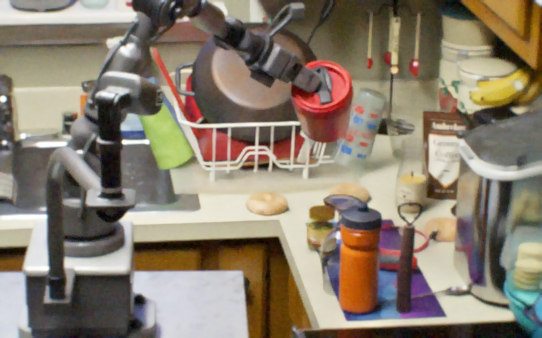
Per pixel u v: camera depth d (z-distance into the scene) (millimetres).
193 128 3348
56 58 3532
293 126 3164
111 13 3421
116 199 1920
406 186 3056
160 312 2626
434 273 2795
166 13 2324
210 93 3241
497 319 2611
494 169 2572
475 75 3351
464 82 3381
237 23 2615
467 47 3461
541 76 3235
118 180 1916
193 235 3027
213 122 3257
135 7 2338
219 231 3031
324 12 3469
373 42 3623
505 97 3215
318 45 3607
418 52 3647
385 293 2704
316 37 3600
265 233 3046
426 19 3621
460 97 3404
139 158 3494
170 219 3030
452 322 2590
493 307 2657
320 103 2697
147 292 2704
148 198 3524
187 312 2627
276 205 3056
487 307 2657
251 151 3273
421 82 3652
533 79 3244
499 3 2577
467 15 3432
